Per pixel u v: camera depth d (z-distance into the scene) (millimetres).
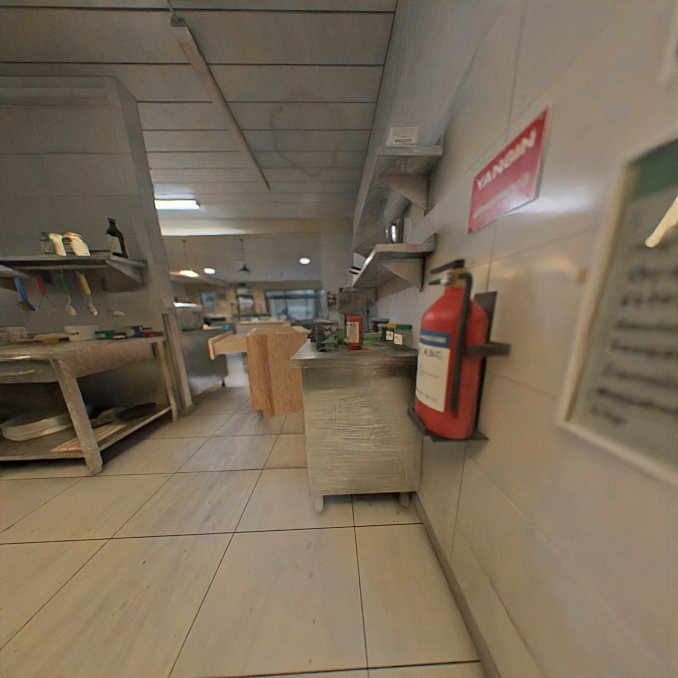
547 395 300
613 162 223
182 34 937
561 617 288
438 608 540
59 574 630
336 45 1027
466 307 338
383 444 718
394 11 917
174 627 517
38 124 1175
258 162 1808
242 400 1871
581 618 264
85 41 991
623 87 214
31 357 860
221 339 1529
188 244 3853
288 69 1123
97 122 1182
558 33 273
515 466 356
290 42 1012
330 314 3203
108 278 1366
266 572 623
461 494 516
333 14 920
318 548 684
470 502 481
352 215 2843
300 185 2148
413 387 674
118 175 1241
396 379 666
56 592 589
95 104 1158
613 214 213
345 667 453
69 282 1364
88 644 494
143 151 1298
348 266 3056
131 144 1220
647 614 207
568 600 279
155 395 1556
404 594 568
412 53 743
